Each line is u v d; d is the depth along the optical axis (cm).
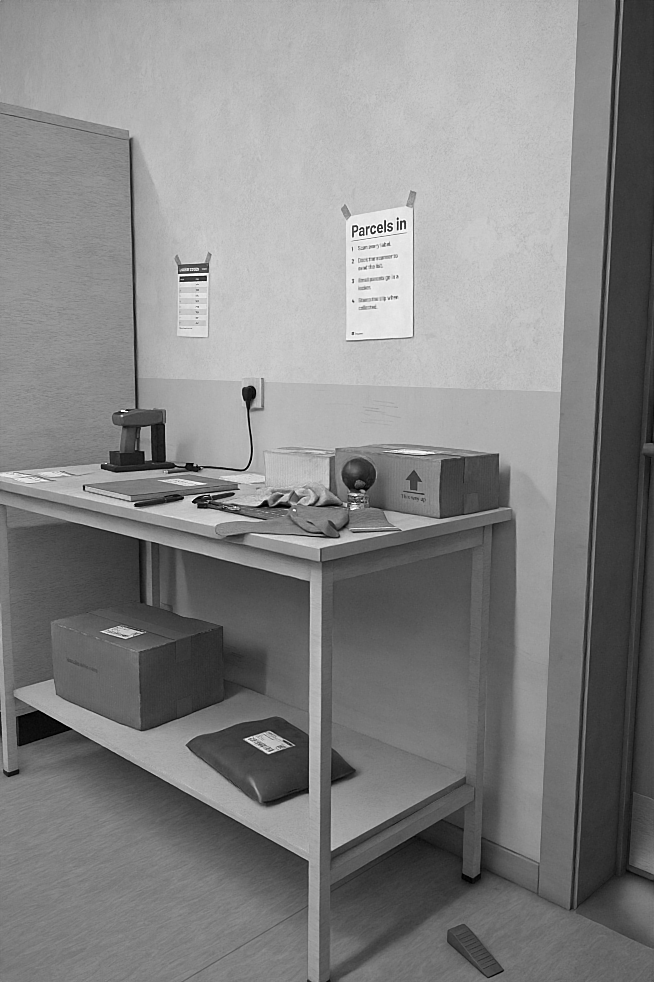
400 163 203.7
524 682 194.1
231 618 263.5
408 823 180.7
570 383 177.7
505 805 200.9
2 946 177.1
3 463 254.0
